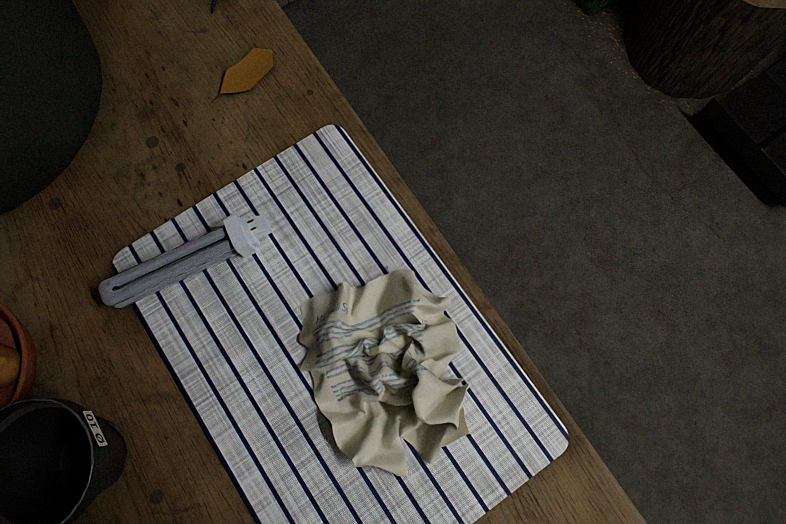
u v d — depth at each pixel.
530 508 0.450
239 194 0.522
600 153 1.468
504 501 0.451
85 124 0.532
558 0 1.602
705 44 1.310
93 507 0.451
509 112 1.502
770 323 1.343
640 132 1.485
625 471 1.251
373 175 0.527
